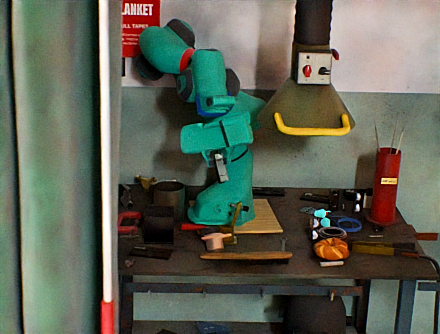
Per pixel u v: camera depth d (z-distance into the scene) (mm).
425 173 3041
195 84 2236
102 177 1316
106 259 1358
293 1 2819
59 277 1345
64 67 1256
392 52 2887
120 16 1320
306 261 2444
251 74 2900
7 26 1343
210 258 2375
